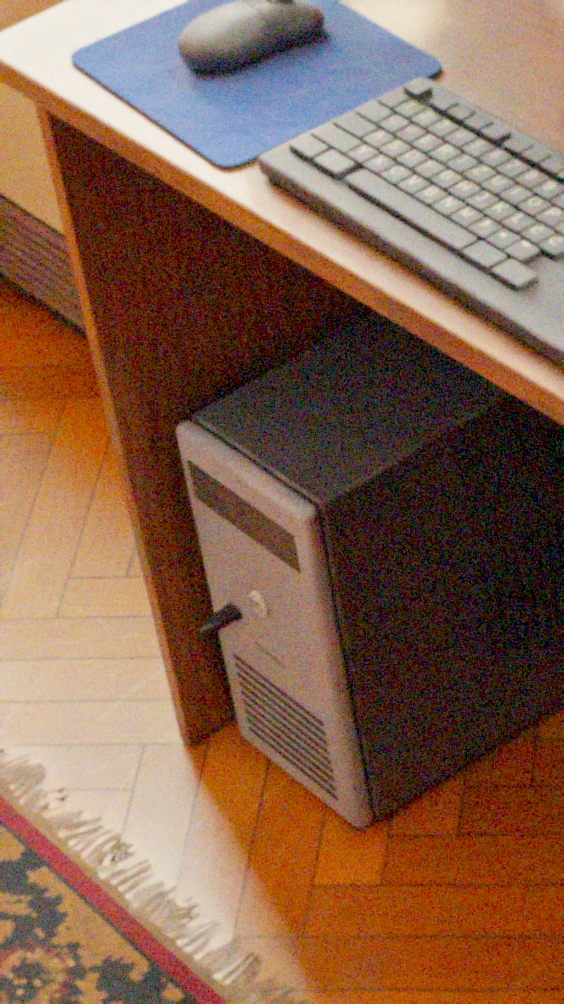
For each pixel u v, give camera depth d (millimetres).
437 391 2448
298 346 2556
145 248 2402
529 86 2074
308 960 2470
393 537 2421
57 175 2321
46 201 3054
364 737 2511
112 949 2499
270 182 2024
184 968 2470
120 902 2542
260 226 1998
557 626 2604
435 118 2014
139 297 2421
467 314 1866
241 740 2697
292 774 2623
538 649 2603
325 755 2540
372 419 2431
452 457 2422
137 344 2442
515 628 2569
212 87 2129
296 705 2537
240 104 2105
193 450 2454
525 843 2540
